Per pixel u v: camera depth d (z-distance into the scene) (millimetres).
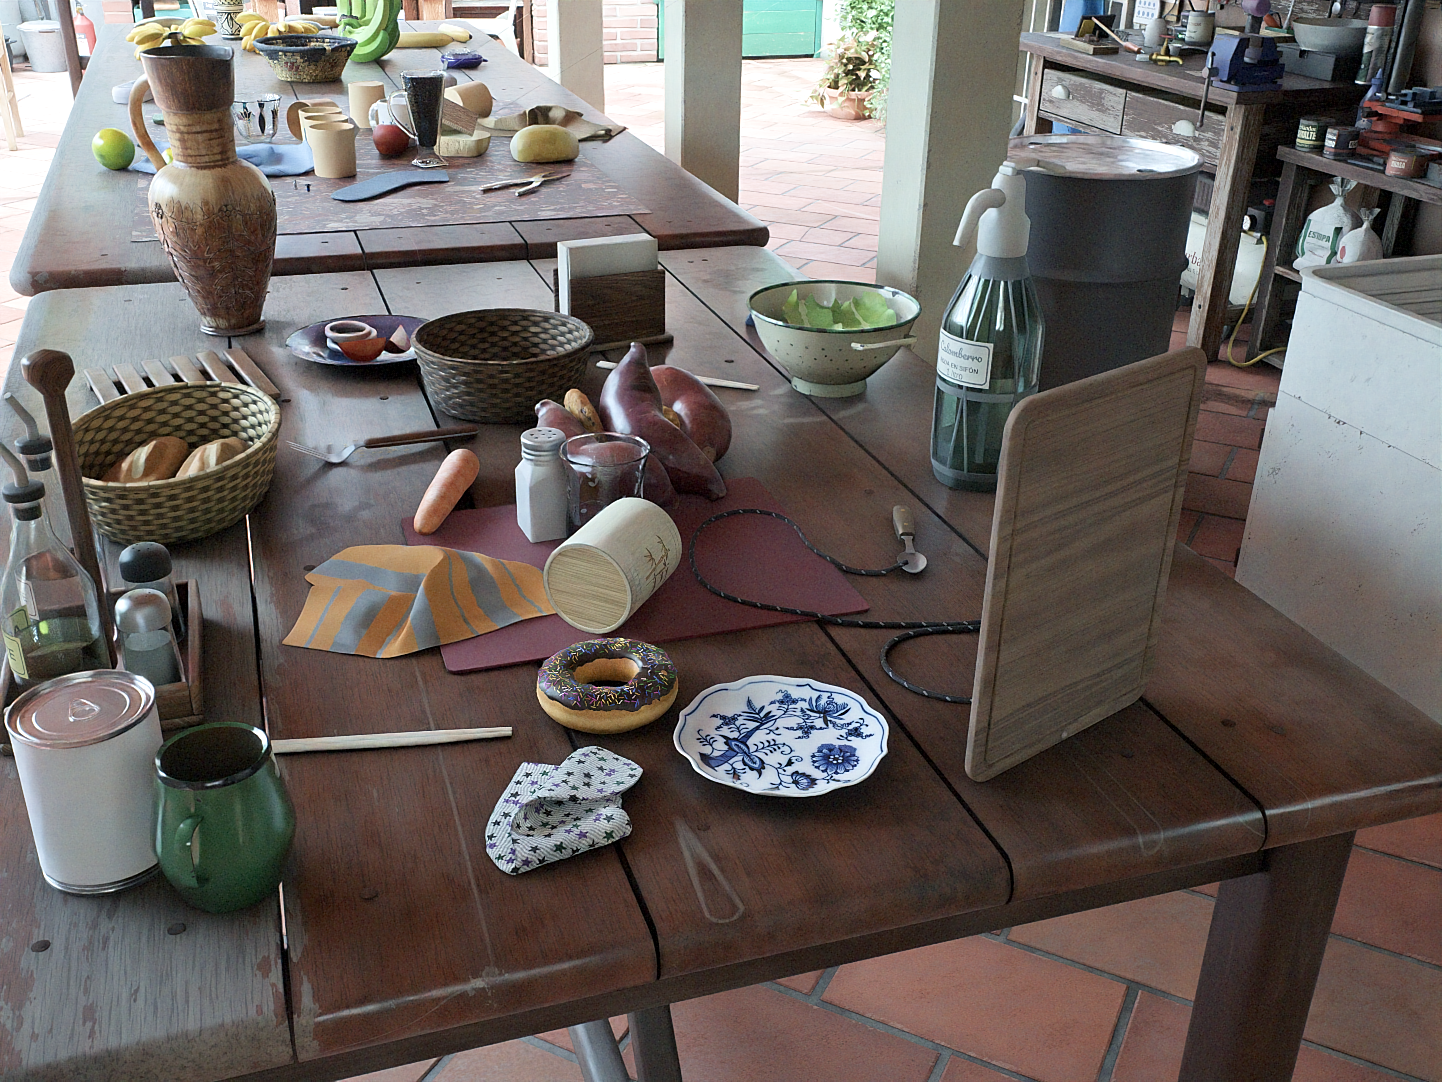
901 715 1060
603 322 1794
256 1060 781
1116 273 3115
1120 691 1059
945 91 2788
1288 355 2597
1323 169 3797
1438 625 2344
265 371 1717
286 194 2478
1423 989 1912
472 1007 813
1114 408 918
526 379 1538
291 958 823
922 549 1311
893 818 947
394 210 2390
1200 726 1053
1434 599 2345
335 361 1701
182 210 1724
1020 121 5059
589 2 5682
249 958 822
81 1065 755
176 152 1734
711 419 1447
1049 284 3153
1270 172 4025
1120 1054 1797
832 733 1021
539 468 1277
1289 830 971
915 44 2808
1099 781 989
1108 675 1039
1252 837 963
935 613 1202
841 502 1402
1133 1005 1877
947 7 2717
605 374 1726
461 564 1203
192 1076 773
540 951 830
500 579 1206
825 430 1574
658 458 1361
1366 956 1965
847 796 968
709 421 1443
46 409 983
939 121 2811
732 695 1056
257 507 1371
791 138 7312
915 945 1024
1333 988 1909
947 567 1279
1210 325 4163
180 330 1850
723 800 961
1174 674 1119
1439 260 2646
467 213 2381
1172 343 4374
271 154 2762
